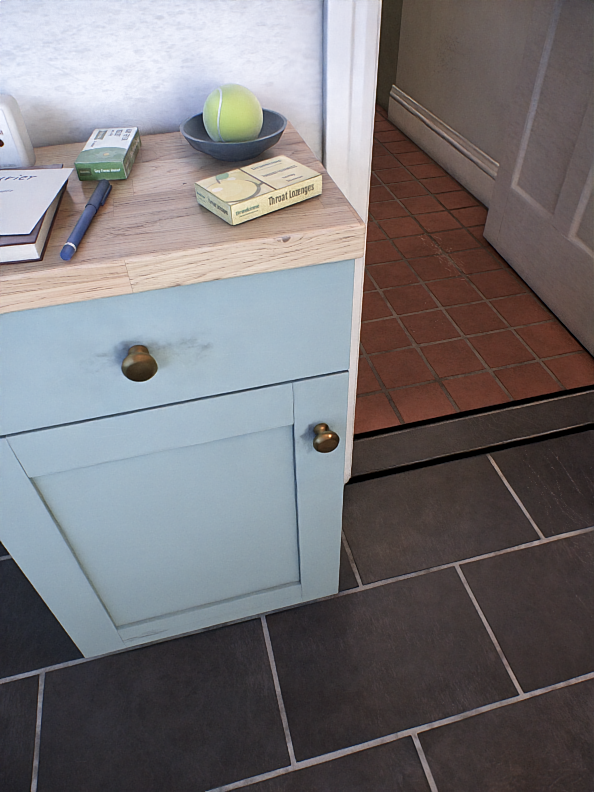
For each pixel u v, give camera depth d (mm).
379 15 687
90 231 512
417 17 2620
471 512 1247
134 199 558
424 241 2124
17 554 732
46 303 484
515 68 2003
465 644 1038
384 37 3047
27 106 659
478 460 1353
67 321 523
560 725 939
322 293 575
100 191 550
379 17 689
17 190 536
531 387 1532
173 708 972
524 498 1271
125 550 799
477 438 1403
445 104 2522
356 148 778
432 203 2353
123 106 685
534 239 1799
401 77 2900
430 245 2101
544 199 1736
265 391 648
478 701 968
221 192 515
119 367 573
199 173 601
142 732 946
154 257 481
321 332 609
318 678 1002
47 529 714
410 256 2047
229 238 496
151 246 489
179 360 586
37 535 717
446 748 919
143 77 669
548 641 1039
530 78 1691
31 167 576
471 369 1591
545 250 1751
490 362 1611
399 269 1984
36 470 641
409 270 1978
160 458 690
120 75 662
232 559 886
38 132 680
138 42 645
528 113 1730
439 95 2559
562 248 1666
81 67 647
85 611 865
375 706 966
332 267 557
